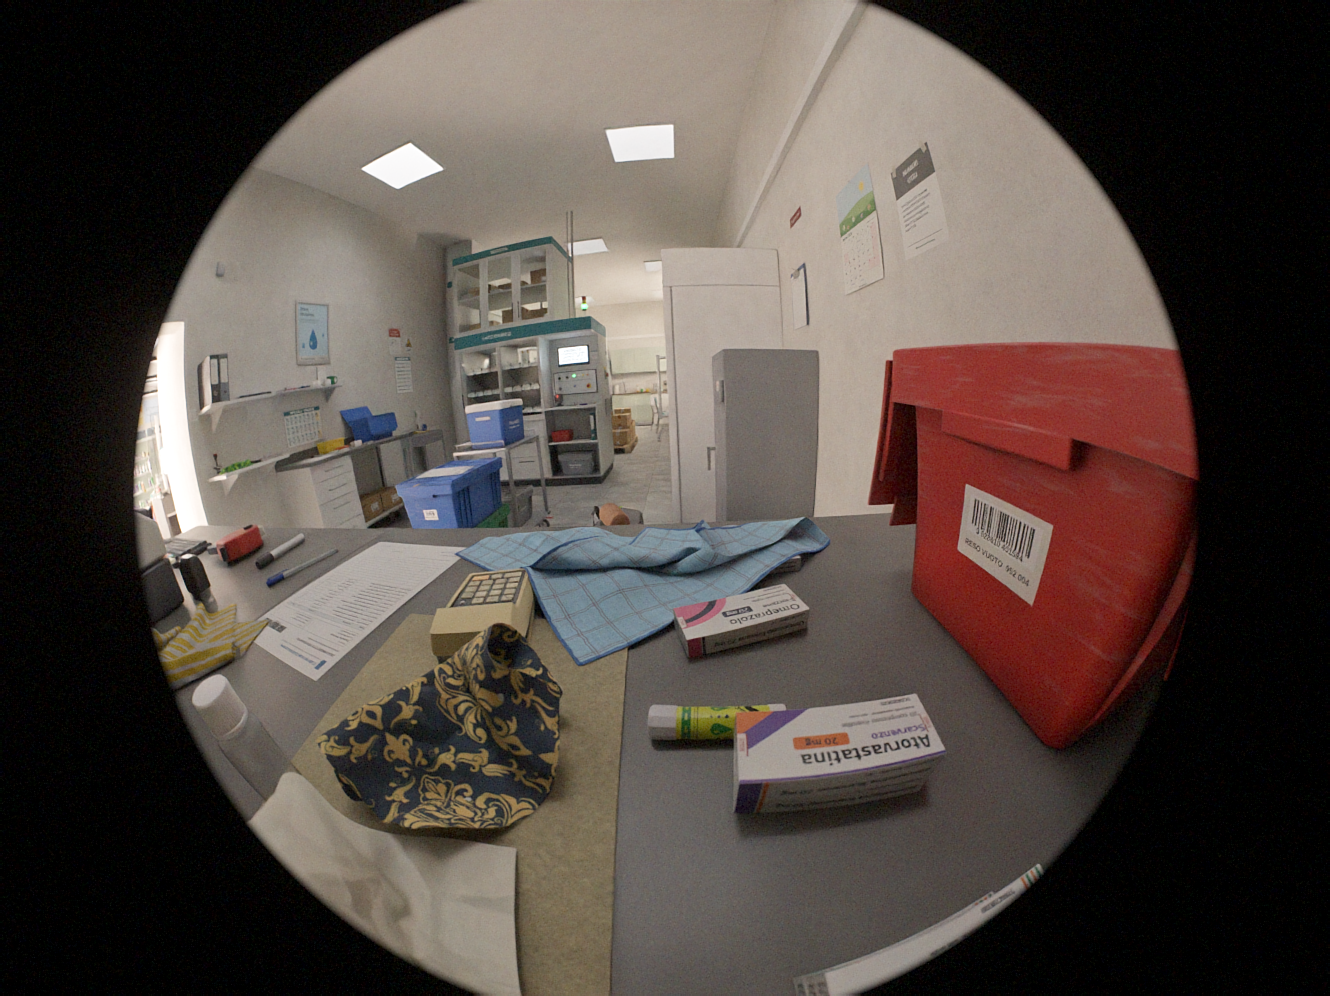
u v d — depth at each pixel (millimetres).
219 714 73
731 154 2623
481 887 90
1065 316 339
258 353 1570
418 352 3778
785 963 64
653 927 88
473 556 460
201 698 68
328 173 1489
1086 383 97
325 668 224
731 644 279
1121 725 92
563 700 228
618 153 2538
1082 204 205
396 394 3446
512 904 86
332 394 2410
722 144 2453
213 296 994
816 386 1623
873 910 78
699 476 2382
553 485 4357
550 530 547
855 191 924
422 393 3942
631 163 2776
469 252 3925
